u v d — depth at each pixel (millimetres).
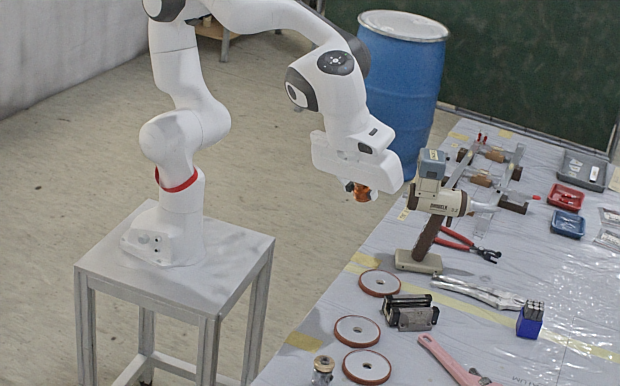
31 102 4294
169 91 1820
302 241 3448
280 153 4169
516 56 4135
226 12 1589
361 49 1544
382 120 3885
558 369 1680
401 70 3759
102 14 4655
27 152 3820
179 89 1810
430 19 4029
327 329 1714
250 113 4574
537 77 4134
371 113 3892
